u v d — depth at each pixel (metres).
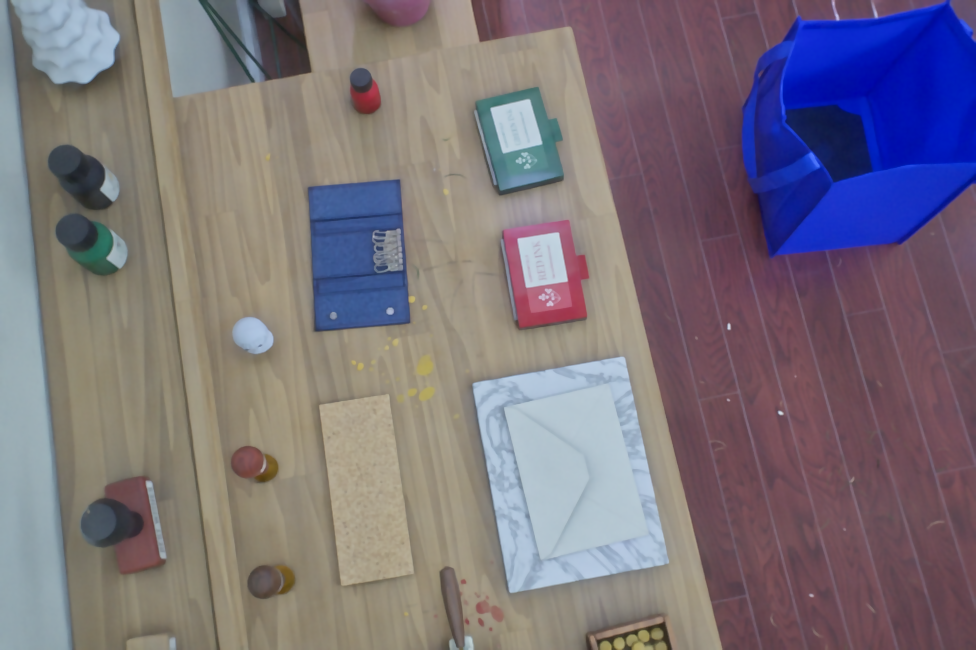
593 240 1.115
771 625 1.833
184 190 0.773
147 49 0.771
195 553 0.697
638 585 1.029
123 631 0.686
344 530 1.038
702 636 1.017
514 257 1.094
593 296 1.100
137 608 0.689
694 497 1.887
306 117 1.151
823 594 1.845
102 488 0.708
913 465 1.899
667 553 1.037
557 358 1.084
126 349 0.731
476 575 1.032
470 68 1.164
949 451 1.905
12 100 0.774
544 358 1.084
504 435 1.053
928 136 1.896
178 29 1.416
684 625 1.020
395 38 1.603
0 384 0.660
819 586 1.848
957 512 1.879
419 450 1.062
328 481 1.050
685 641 1.016
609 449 1.047
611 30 2.111
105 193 0.738
